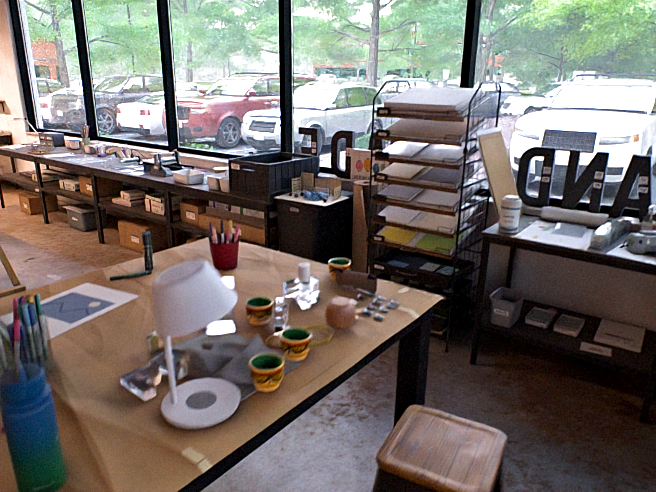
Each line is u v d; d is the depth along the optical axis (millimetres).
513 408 2740
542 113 8732
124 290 1931
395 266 3372
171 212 4505
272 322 1692
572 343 2853
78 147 6305
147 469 1050
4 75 7340
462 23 25395
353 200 3677
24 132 7384
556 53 30240
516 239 2794
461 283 3593
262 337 1593
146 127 14824
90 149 5985
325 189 4034
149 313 1745
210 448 1113
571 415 2687
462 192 2979
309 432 2536
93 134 6436
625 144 7658
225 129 13662
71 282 1999
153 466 1059
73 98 15957
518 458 2376
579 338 2910
